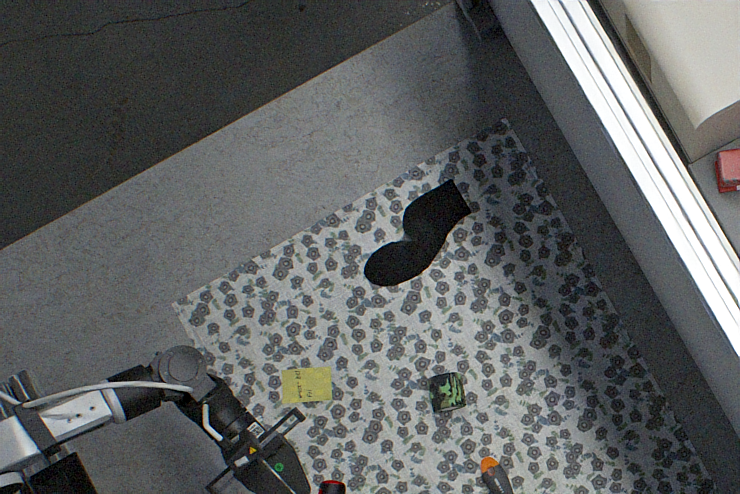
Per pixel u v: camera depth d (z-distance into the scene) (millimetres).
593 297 2180
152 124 3140
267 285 2184
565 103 1943
